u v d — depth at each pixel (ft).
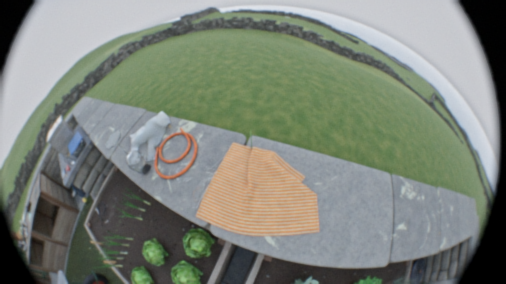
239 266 2.937
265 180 1.609
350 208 1.287
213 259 2.028
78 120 3.164
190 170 1.746
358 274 1.425
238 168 1.727
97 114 3.021
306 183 1.550
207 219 1.369
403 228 0.903
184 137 2.087
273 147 1.883
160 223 2.428
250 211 1.396
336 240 1.103
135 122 2.453
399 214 1.044
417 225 0.816
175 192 1.567
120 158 1.913
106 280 1.693
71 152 2.090
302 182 1.563
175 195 1.544
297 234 1.218
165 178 1.662
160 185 1.623
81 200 3.746
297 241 1.173
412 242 0.707
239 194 1.531
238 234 1.270
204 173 1.713
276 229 1.273
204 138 2.048
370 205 1.247
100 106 3.322
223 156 1.847
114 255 1.742
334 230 1.175
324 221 1.258
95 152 2.944
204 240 2.029
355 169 1.572
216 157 1.844
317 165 1.674
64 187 3.405
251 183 1.538
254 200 1.472
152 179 1.676
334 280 1.501
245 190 1.552
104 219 2.276
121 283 1.978
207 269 1.887
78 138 2.413
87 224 1.972
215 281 1.733
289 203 1.427
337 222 1.222
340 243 1.071
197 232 2.140
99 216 2.275
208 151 1.908
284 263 1.910
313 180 1.562
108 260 1.525
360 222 1.158
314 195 1.434
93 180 2.886
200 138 2.053
